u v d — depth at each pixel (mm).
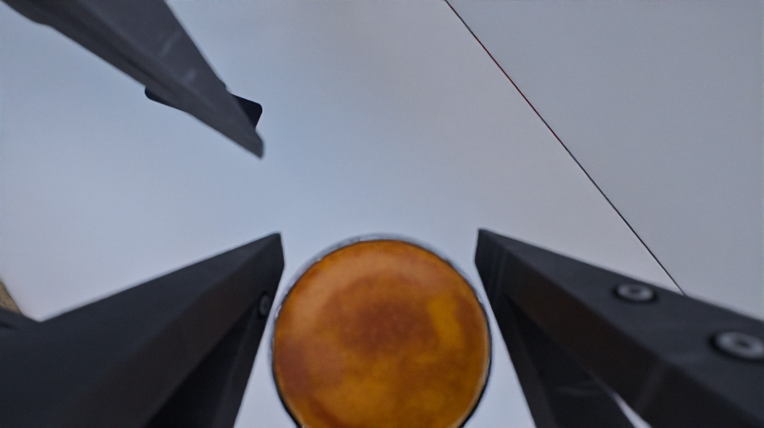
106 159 361
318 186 374
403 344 86
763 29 217
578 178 398
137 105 370
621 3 270
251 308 85
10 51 367
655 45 269
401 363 86
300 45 393
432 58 403
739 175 276
